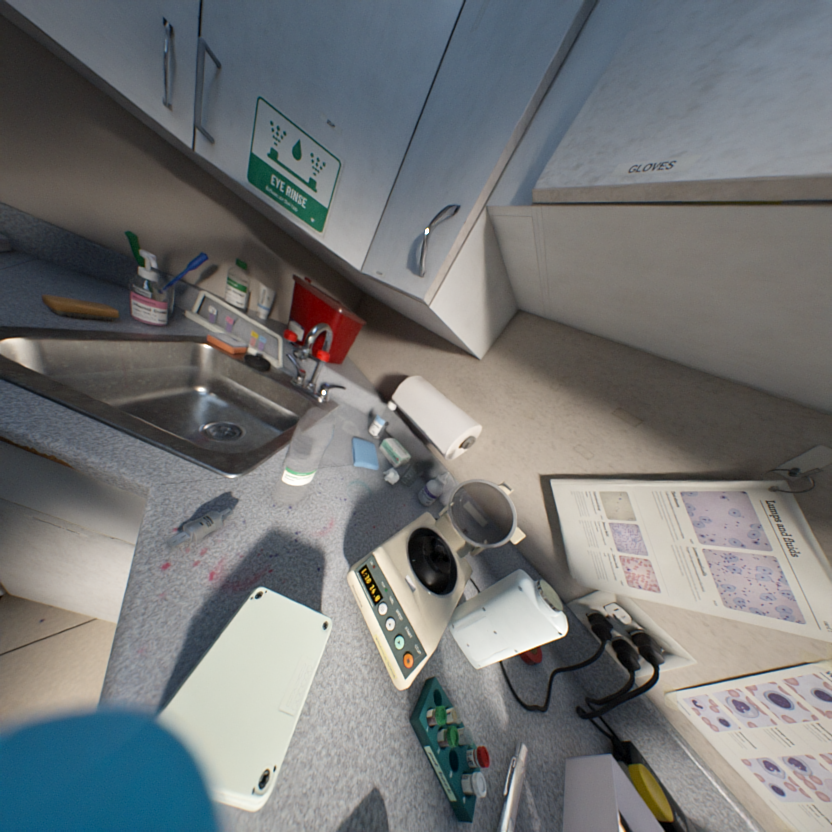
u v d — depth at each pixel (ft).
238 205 2.179
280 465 1.390
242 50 1.192
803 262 0.528
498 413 1.814
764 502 0.919
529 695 1.091
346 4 1.106
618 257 0.815
